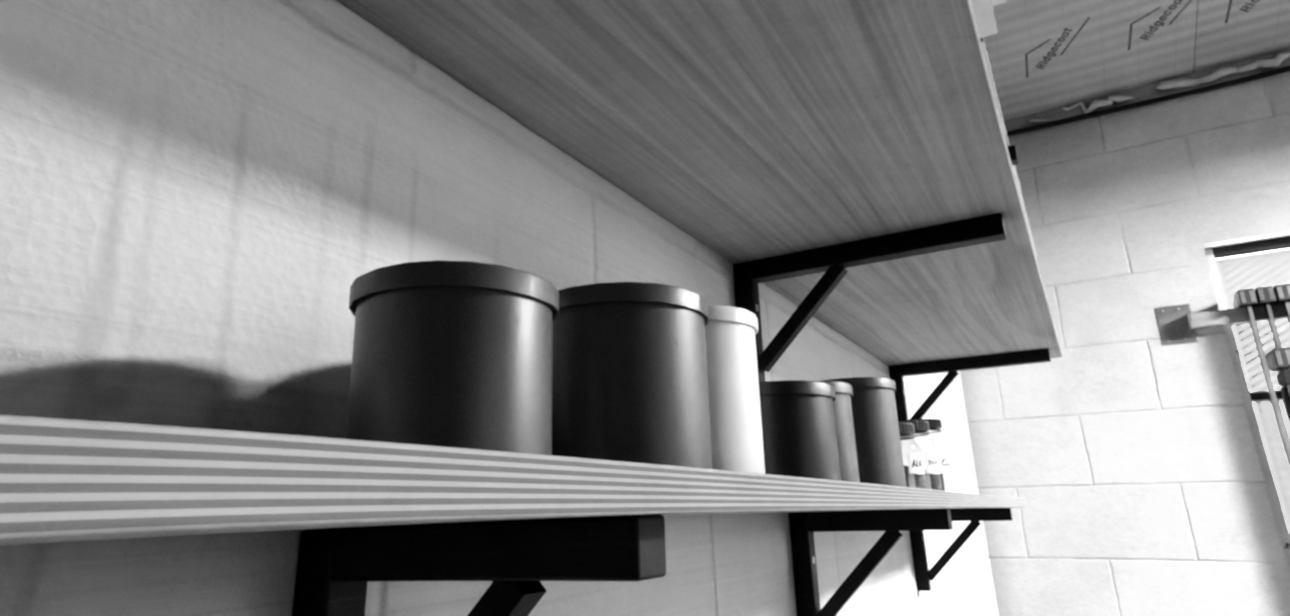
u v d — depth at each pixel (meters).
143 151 0.368
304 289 0.431
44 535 0.123
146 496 0.136
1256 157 2.591
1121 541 2.520
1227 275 2.634
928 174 0.763
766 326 1.090
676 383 0.436
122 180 0.358
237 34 0.422
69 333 0.330
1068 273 2.764
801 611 1.006
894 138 0.686
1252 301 2.434
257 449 0.154
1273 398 2.368
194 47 0.399
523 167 0.632
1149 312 2.625
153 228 0.366
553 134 0.657
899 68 0.579
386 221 0.491
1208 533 2.426
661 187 0.769
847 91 0.607
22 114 0.329
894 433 0.902
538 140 0.658
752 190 0.784
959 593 2.063
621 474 0.271
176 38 0.392
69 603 0.316
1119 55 2.695
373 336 0.332
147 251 0.362
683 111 0.627
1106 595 2.507
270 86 0.434
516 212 0.614
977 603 2.288
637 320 0.436
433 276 0.328
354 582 0.400
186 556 0.356
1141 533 2.501
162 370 0.359
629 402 0.422
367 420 0.322
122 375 0.344
